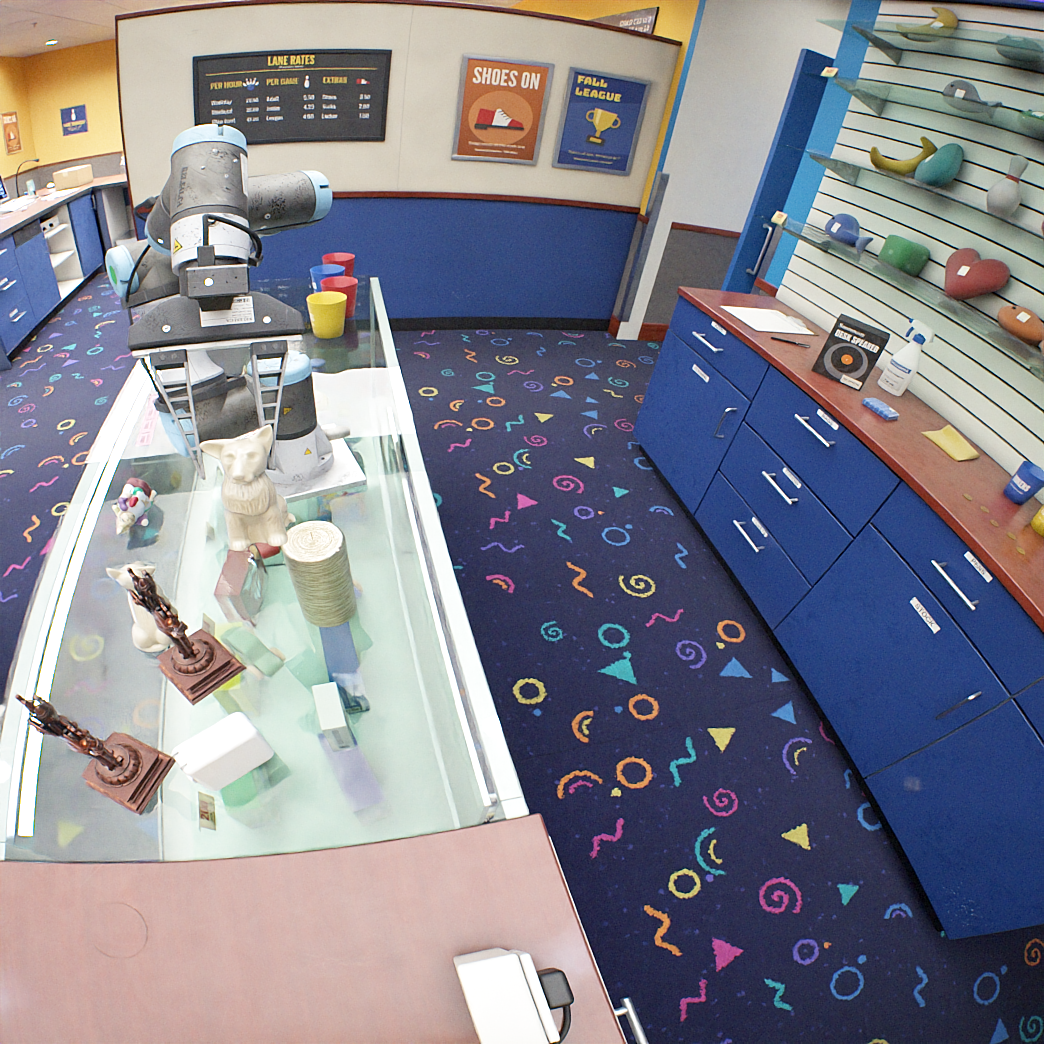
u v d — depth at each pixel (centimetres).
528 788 139.4
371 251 284.7
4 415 228.7
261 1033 32.3
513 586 191.6
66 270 341.4
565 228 301.3
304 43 183.0
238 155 35.2
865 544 136.0
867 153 145.2
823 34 204.3
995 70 89.0
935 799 113.0
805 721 162.9
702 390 197.6
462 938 42.8
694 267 326.5
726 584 204.4
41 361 271.5
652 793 141.5
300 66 191.9
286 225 50.0
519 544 206.8
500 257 307.7
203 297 32.3
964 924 96.1
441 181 262.2
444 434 252.5
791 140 179.6
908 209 139.2
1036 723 88.8
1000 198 101.4
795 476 159.1
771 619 176.9
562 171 272.0
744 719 161.9
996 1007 86.8
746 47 211.0
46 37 329.7
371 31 186.6
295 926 41.1
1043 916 75.7
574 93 234.5
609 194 289.0
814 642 157.8
